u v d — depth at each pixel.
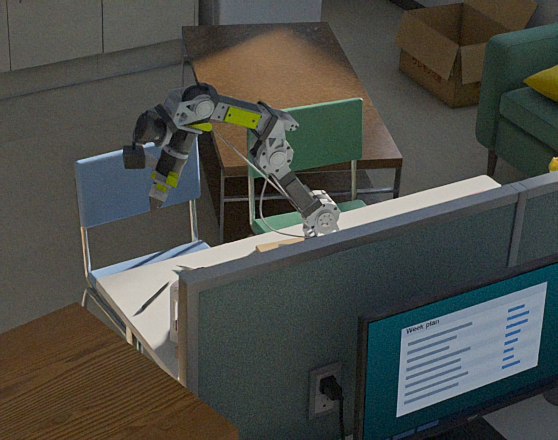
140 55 5.815
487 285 2.383
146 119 2.803
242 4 5.801
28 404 2.264
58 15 5.428
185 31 5.131
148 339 2.926
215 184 4.650
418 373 2.384
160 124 2.817
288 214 3.965
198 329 2.296
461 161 5.241
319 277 2.392
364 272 2.448
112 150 5.183
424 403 2.428
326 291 2.419
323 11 6.578
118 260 4.491
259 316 2.359
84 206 3.554
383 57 6.108
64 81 5.673
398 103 5.680
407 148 5.315
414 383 2.390
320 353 2.492
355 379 2.332
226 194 4.592
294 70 4.852
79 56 5.578
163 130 2.821
